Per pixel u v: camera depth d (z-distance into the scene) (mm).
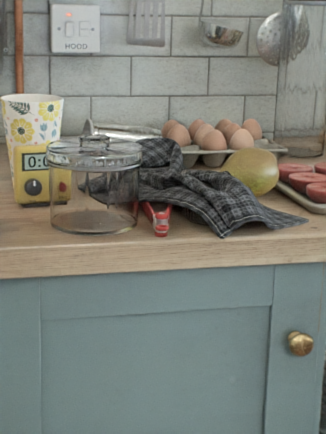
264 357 1123
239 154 1170
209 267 1016
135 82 1568
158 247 992
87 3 1509
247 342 1111
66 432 1085
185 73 1586
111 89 1562
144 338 1074
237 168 1160
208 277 1062
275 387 1130
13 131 1169
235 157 1170
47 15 1499
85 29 1482
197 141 1416
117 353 1071
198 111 1613
